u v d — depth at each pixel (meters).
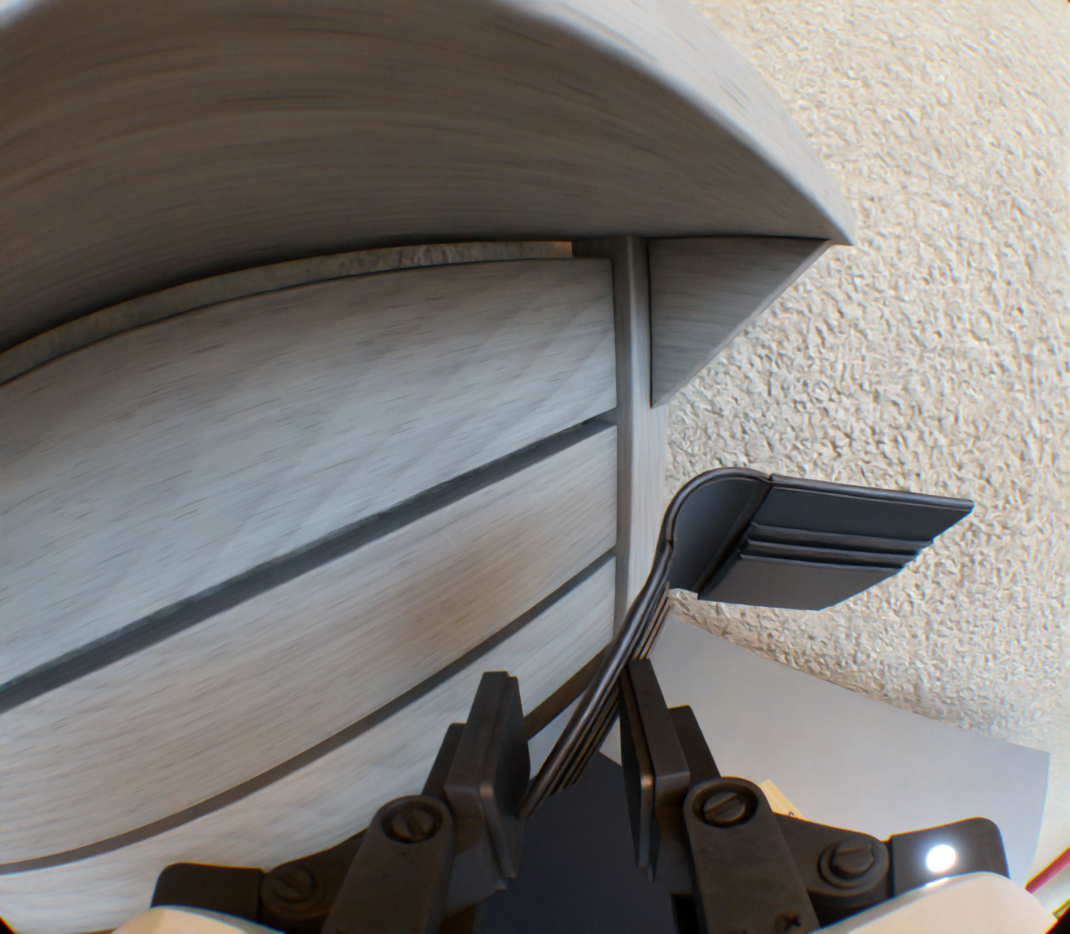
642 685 0.076
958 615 0.222
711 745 0.248
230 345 0.116
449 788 0.052
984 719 0.194
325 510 0.154
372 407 0.159
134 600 0.102
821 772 0.201
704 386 0.354
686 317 0.236
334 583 0.162
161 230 0.051
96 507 0.090
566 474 0.253
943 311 0.190
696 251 0.216
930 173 0.158
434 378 0.176
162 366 0.101
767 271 0.192
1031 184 0.097
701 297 0.225
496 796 0.054
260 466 0.132
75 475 0.084
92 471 0.088
